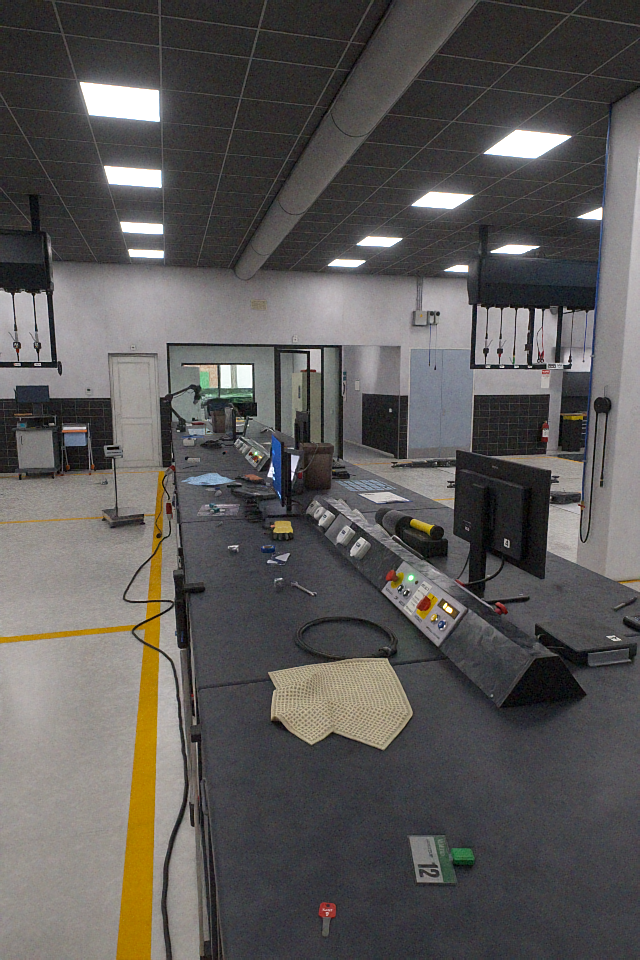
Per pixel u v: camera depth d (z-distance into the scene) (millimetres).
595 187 6843
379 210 7761
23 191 6961
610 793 1032
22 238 6931
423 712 1285
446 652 1555
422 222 8352
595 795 1027
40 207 7602
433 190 6949
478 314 13091
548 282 8642
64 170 6271
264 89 4536
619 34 3823
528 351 9015
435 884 846
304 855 898
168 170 6276
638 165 4550
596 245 9791
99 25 3717
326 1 3486
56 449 10873
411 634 1680
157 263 11226
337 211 7803
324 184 6137
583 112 4934
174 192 7007
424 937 765
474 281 8601
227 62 4151
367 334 12564
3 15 3614
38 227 7137
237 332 11919
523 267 8511
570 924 783
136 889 2032
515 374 13539
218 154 5835
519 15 3623
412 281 12615
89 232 8882
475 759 1125
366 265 11454
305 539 2690
